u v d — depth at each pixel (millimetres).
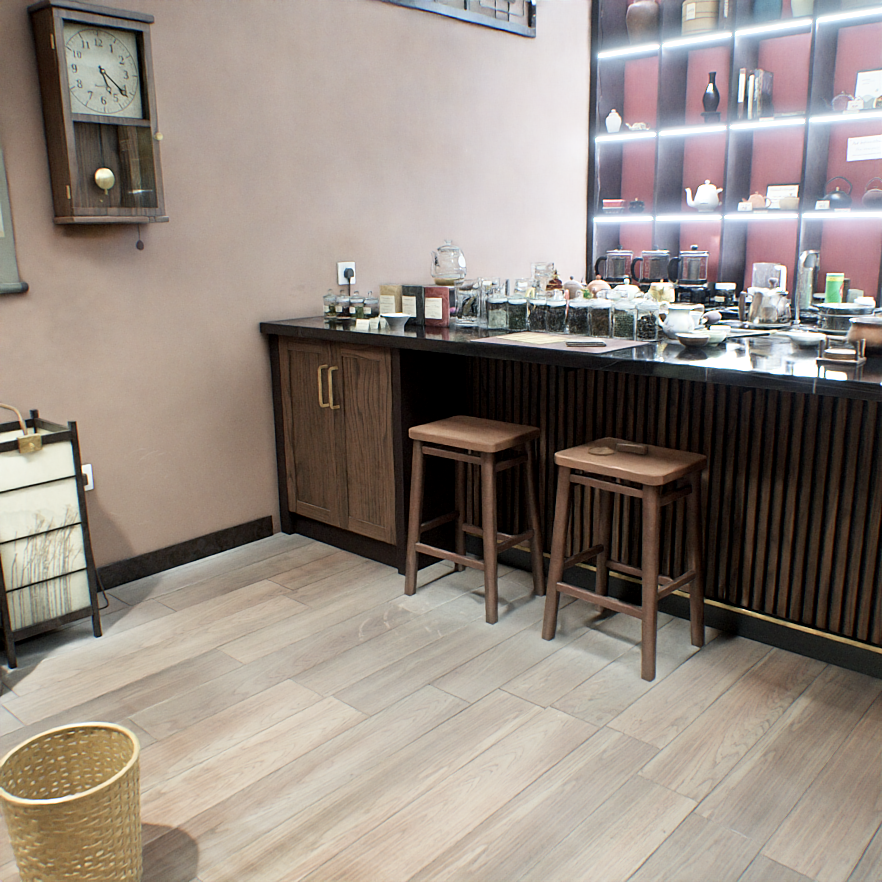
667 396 2523
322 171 3319
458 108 3826
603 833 1693
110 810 1457
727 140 4102
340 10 3267
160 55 2764
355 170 3440
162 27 2755
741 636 2495
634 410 2608
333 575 2993
